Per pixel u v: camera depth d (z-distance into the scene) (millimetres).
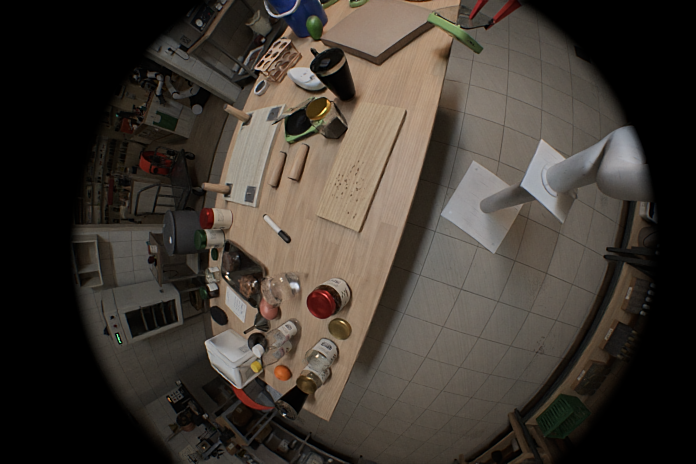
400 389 1346
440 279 1195
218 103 1863
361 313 451
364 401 1471
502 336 1069
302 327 514
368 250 432
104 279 820
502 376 1067
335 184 423
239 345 563
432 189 1162
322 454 1543
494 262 1072
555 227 898
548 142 841
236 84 1543
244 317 604
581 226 814
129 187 1498
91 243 668
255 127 498
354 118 395
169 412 1268
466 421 1170
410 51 345
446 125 1079
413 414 1329
